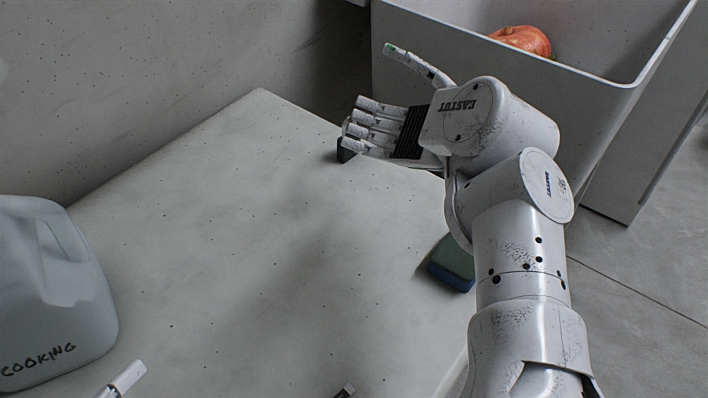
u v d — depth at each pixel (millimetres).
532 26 1439
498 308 415
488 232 473
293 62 1134
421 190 858
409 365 649
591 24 1347
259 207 821
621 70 1362
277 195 839
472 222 504
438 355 660
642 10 1263
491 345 407
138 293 707
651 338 1527
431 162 628
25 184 760
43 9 669
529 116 520
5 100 683
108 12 741
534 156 493
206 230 786
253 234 783
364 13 1271
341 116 1411
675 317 1578
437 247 736
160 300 701
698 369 1466
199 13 870
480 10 1487
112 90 804
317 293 716
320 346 663
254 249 764
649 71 931
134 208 811
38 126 735
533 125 521
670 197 1926
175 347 656
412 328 684
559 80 882
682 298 1626
